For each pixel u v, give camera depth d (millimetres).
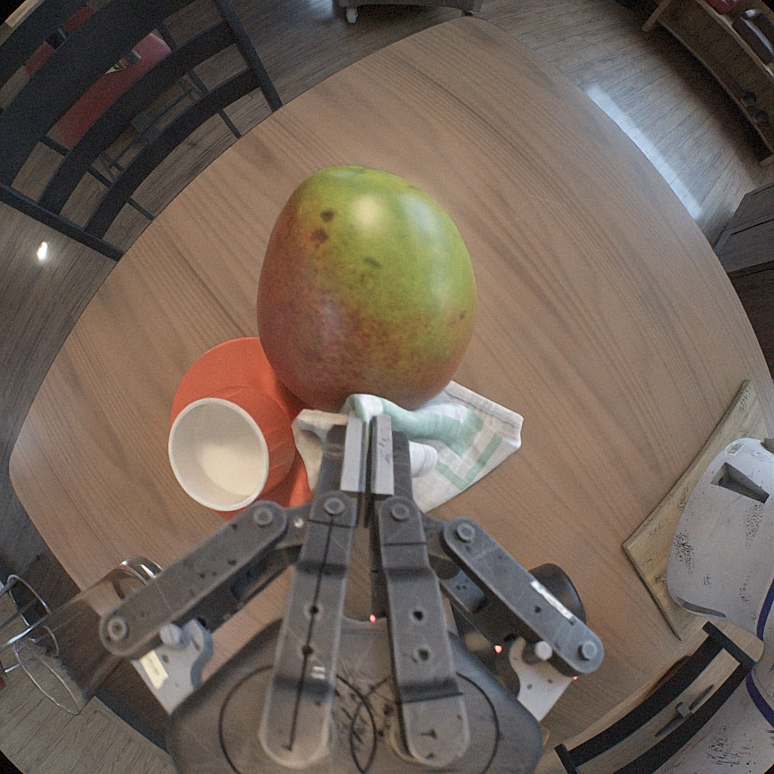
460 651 62
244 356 213
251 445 214
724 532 184
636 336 233
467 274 122
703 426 239
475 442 225
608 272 230
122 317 223
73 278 932
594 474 238
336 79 217
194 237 222
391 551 80
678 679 334
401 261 101
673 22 774
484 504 236
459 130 222
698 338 235
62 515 229
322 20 898
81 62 163
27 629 652
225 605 71
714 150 960
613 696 256
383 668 57
